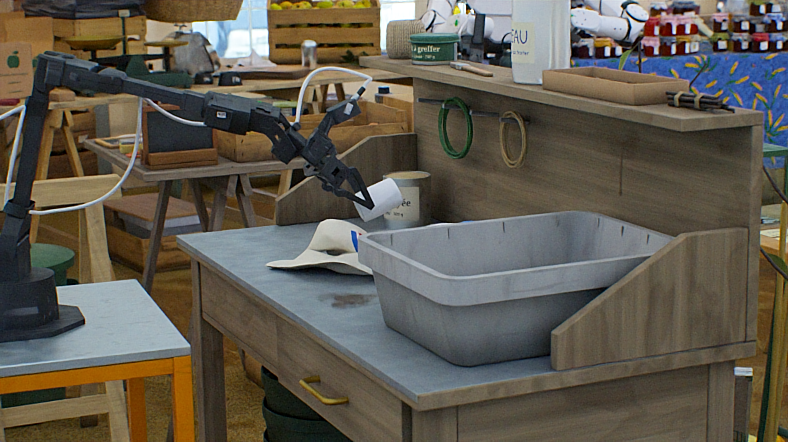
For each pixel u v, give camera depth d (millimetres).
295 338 2255
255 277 2455
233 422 4159
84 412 3763
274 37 6483
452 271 2204
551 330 1971
